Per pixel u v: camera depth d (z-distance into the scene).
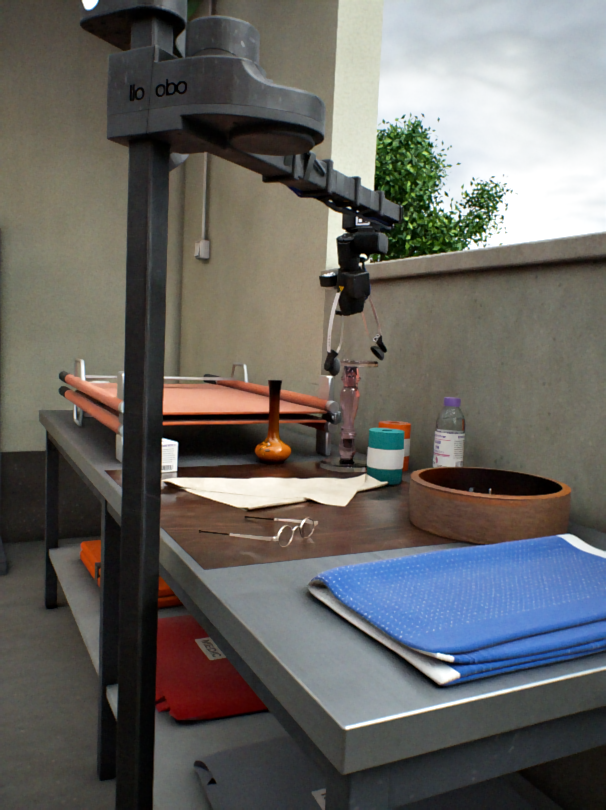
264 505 1.205
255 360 2.604
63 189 3.170
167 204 0.863
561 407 1.295
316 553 0.974
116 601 1.537
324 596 0.799
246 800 1.127
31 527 3.266
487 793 1.176
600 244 1.191
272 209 2.462
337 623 0.741
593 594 0.805
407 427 1.608
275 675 0.659
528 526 1.047
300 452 1.817
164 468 1.475
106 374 3.340
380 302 1.842
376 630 0.711
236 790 1.149
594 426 1.228
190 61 0.777
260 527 1.093
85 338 3.281
